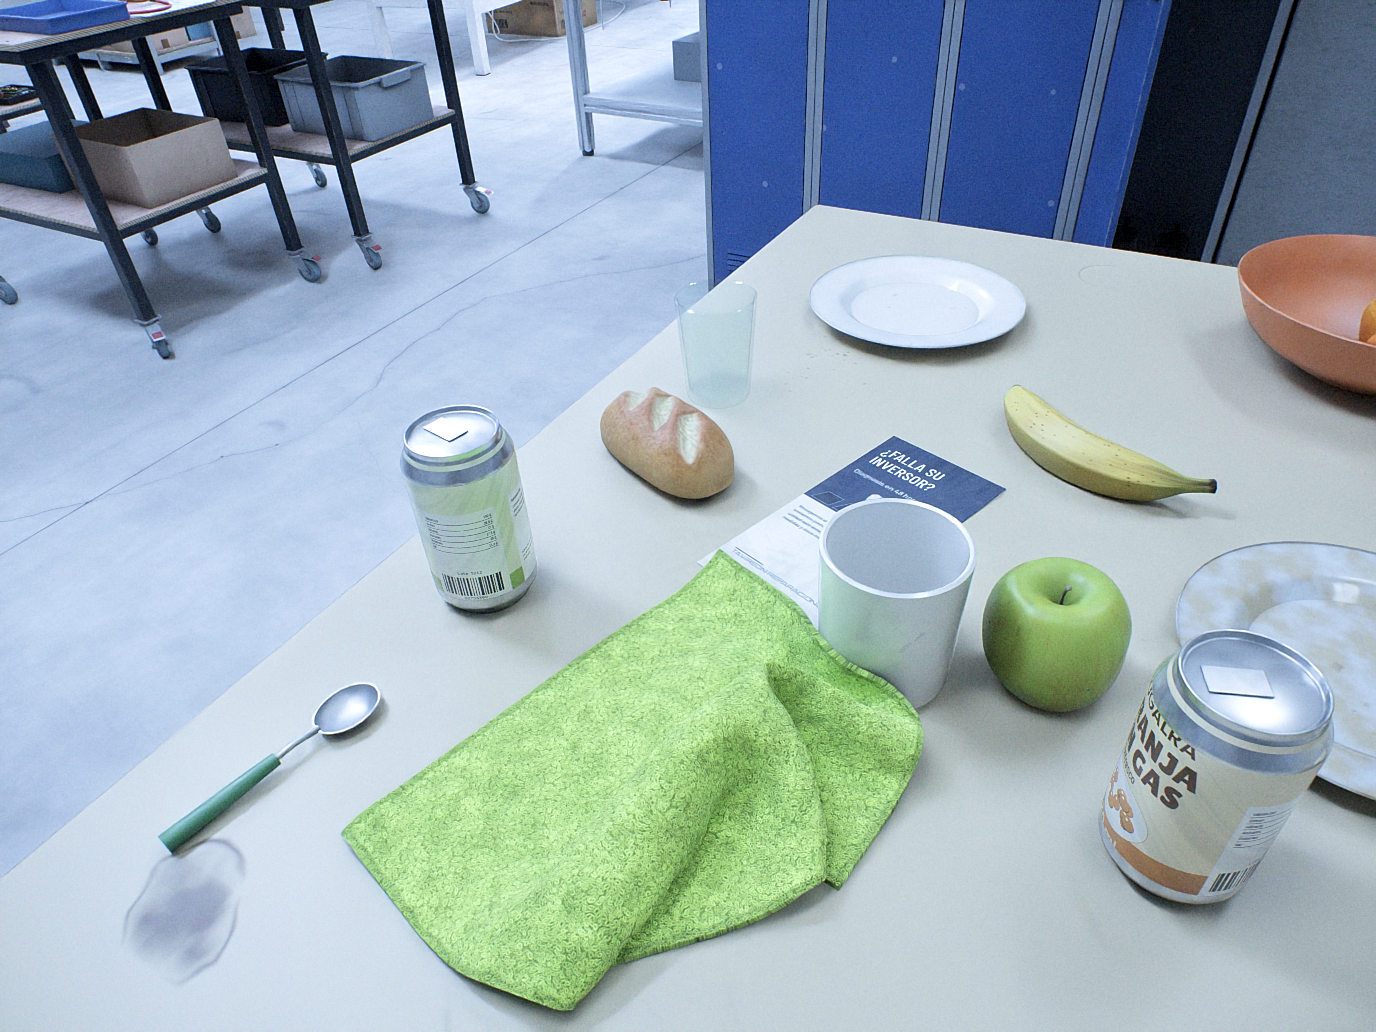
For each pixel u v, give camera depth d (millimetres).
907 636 457
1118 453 621
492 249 3017
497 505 526
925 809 453
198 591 1745
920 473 670
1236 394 737
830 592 468
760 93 2153
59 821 1352
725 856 431
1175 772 361
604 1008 385
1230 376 759
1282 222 1773
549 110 4349
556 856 434
